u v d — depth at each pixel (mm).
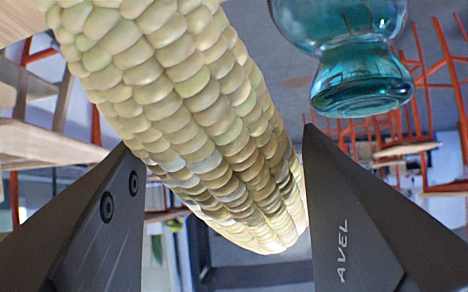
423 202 5720
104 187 69
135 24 50
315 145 93
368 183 70
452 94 2886
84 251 57
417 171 5575
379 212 59
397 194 65
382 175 3510
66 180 10866
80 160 769
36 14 175
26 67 1071
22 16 170
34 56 1042
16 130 369
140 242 96
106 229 69
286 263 5789
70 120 1567
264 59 2008
